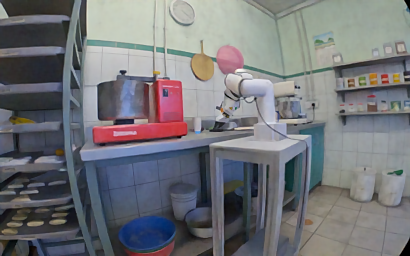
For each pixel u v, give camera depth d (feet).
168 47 4.476
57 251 2.677
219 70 5.492
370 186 4.056
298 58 7.135
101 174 3.508
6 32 1.184
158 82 2.717
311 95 6.804
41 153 2.420
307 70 6.836
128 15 3.811
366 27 4.257
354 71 5.065
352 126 5.337
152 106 2.973
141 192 4.027
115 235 3.179
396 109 3.493
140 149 2.153
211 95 5.291
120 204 3.713
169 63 4.499
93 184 1.856
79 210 1.576
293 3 6.629
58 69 1.946
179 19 4.585
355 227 3.133
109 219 3.530
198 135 3.283
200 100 5.058
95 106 3.467
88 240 1.588
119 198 3.710
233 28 5.939
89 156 1.792
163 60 4.399
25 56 1.299
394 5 2.937
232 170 5.779
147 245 2.814
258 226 3.350
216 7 5.494
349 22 4.808
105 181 3.550
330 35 5.646
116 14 3.633
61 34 1.745
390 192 3.321
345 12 4.828
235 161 5.860
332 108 6.030
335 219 3.807
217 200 2.320
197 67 4.930
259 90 2.352
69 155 1.562
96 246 3.262
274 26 7.697
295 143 1.974
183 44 4.741
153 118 2.954
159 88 2.720
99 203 1.879
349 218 3.614
